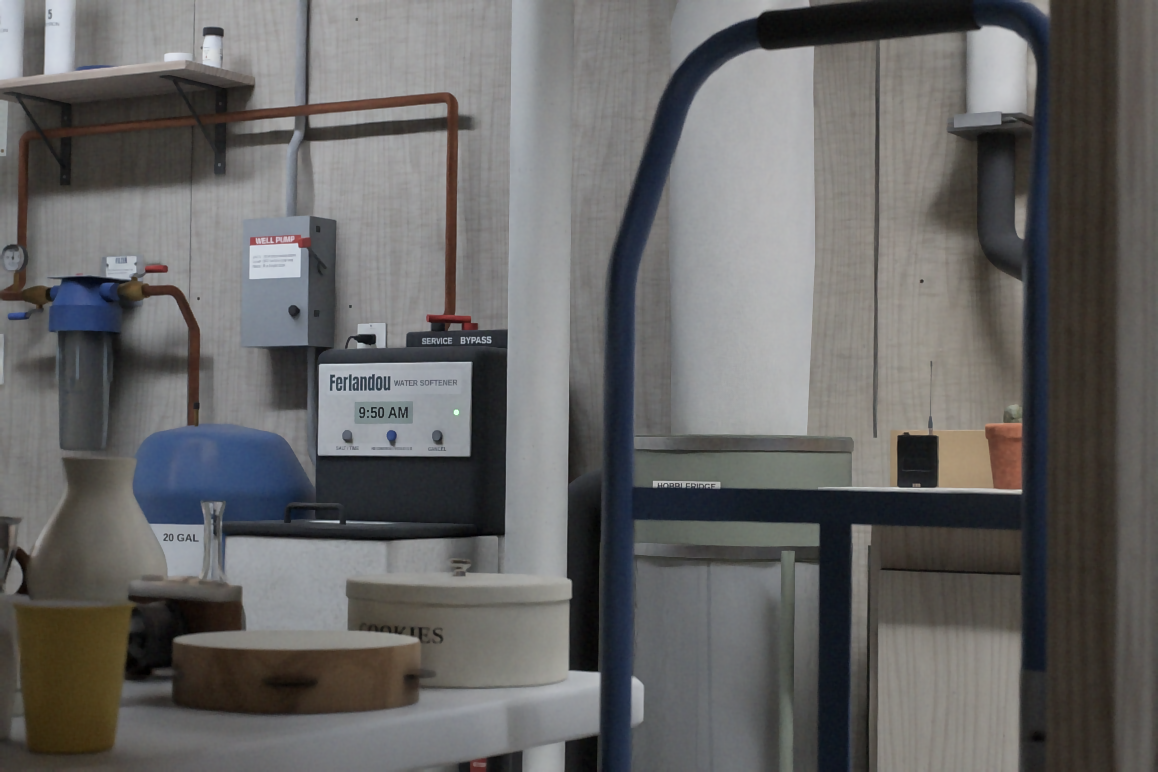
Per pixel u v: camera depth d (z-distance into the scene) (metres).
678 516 1.687
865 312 3.813
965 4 1.646
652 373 4.026
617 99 4.086
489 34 4.239
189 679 1.665
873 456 3.795
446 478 3.891
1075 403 1.127
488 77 4.236
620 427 1.689
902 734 3.199
